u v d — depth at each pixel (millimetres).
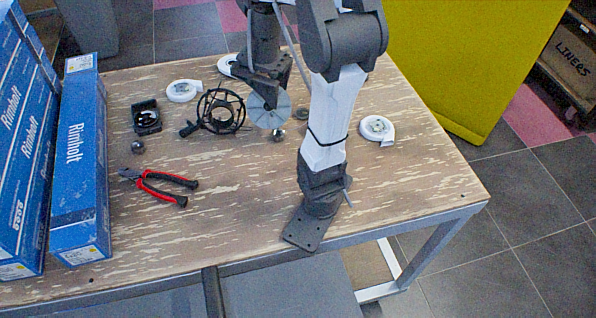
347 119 508
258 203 717
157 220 688
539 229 1573
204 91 927
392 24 1773
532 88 2225
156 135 827
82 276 612
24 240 572
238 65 688
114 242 656
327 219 685
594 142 1937
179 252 648
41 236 633
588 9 1851
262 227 683
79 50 2375
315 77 453
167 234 670
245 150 804
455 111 1835
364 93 935
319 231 668
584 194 1700
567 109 1996
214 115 872
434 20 1614
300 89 940
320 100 480
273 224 688
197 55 2339
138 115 833
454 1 1497
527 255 1491
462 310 1346
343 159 590
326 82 431
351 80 442
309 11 381
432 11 1593
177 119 861
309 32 398
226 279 609
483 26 1478
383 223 694
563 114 2032
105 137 800
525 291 1390
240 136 830
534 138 1939
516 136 1944
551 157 1852
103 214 649
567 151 1884
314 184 607
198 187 738
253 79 689
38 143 690
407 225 728
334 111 480
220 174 760
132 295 651
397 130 853
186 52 2359
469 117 1800
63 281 604
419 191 744
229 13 2686
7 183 555
